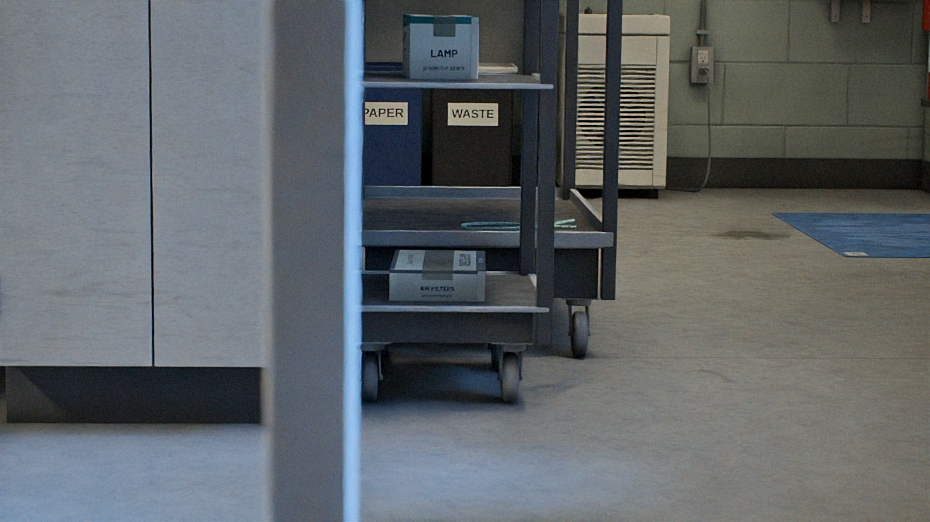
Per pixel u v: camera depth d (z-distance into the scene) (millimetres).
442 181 5845
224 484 2521
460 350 3457
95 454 2670
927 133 6244
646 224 5301
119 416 2856
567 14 4015
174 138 2722
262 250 2750
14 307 2746
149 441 2749
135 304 2753
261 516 2373
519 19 6135
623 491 2513
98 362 2763
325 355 688
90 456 2659
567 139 4052
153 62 2705
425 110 6199
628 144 5988
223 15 2700
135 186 2729
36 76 2700
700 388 3159
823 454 2725
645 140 5988
